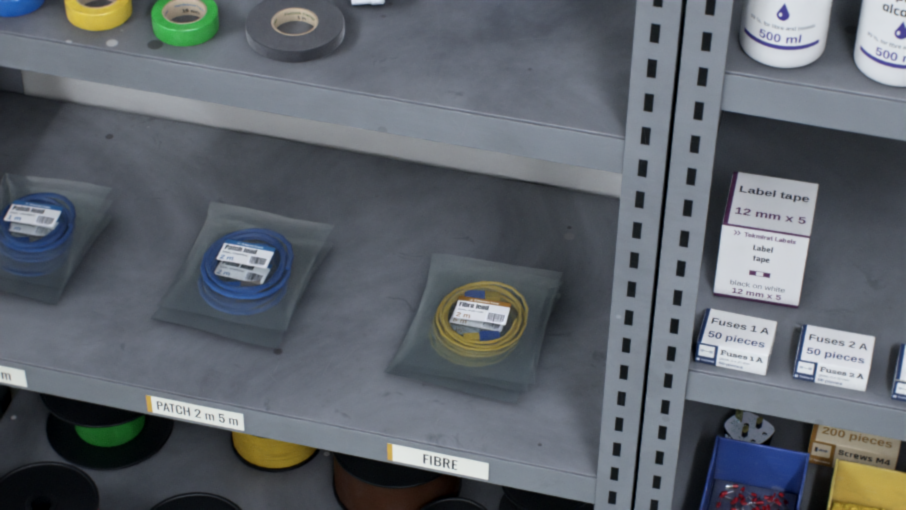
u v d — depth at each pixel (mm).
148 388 2334
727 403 2120
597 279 2462
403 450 2291
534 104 1960
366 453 2311
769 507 2442
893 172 2321
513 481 2281
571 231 2521
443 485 2768
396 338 2390
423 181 2583
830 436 2485
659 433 2170
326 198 2559
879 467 2404
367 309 2423
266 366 2357
